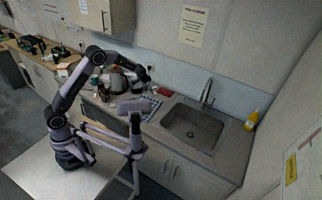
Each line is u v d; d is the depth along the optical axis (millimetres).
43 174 866
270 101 1172
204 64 1333
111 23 1255
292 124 652
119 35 1672
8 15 2983
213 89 1400
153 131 1235
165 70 1579
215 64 1278
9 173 852
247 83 1212
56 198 780
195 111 1480
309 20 838
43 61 1960
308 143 471
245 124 1300
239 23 1032
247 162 1077
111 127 1493
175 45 1388
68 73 1665
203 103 1427
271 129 910
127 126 1392
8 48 2453
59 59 2034
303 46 905
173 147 1138
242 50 1112
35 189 802
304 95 659
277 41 964
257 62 1095
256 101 1235
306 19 842
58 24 2189
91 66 716
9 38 2912
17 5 2575
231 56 1177
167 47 1441
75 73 708
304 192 394
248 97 1257
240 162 1075
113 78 1446
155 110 1406
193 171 1214
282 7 869
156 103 1467
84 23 1420
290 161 524
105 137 1113
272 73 1074
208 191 1249
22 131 2180
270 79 1101
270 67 1063
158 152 1343
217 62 1263
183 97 1581
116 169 942
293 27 886
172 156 1261
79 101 1709
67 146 807
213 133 1481
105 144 524
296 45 920
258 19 961
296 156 502
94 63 710
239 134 1272
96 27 1361
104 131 572
